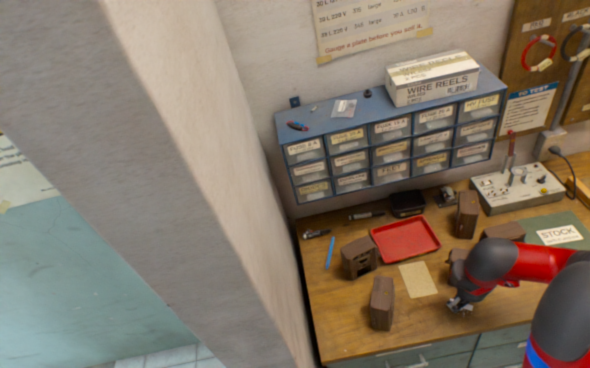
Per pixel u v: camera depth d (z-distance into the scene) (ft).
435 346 3.663
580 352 1.405
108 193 1.317
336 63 3.360
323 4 2.972
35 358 6.688
